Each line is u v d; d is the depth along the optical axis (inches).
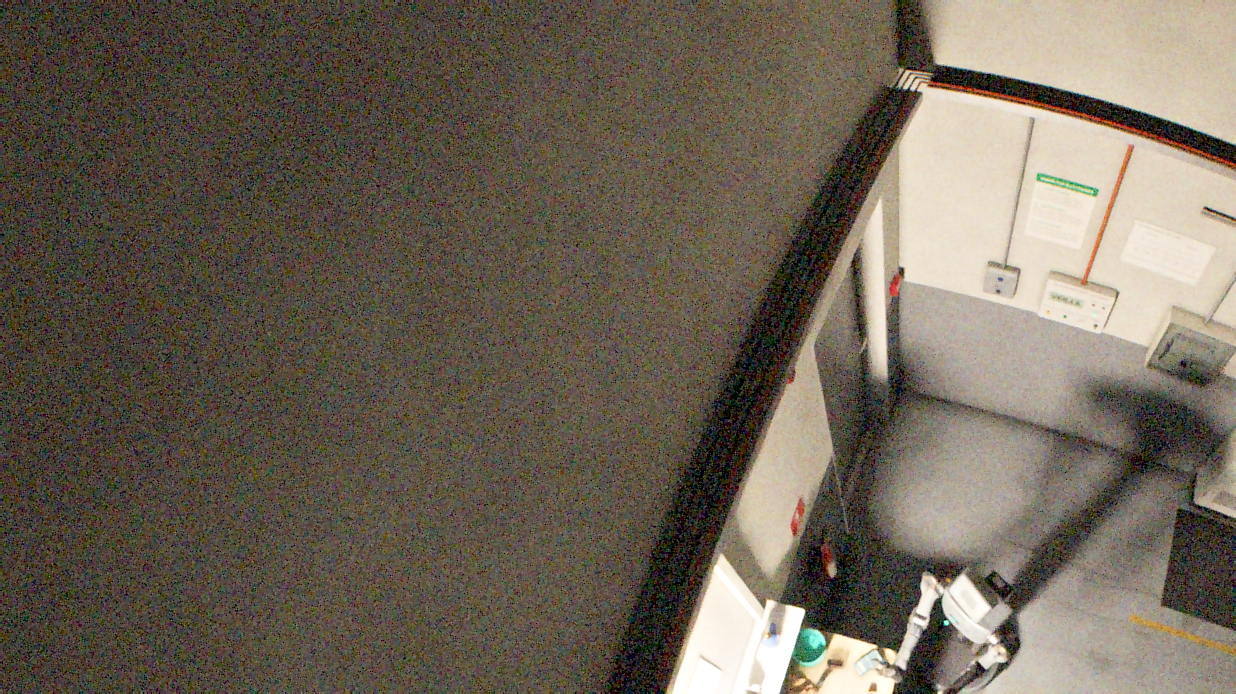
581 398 45.84
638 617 67.84
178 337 13.43
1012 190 104.54
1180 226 100.10
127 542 14.31
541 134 28.83
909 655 127.41
